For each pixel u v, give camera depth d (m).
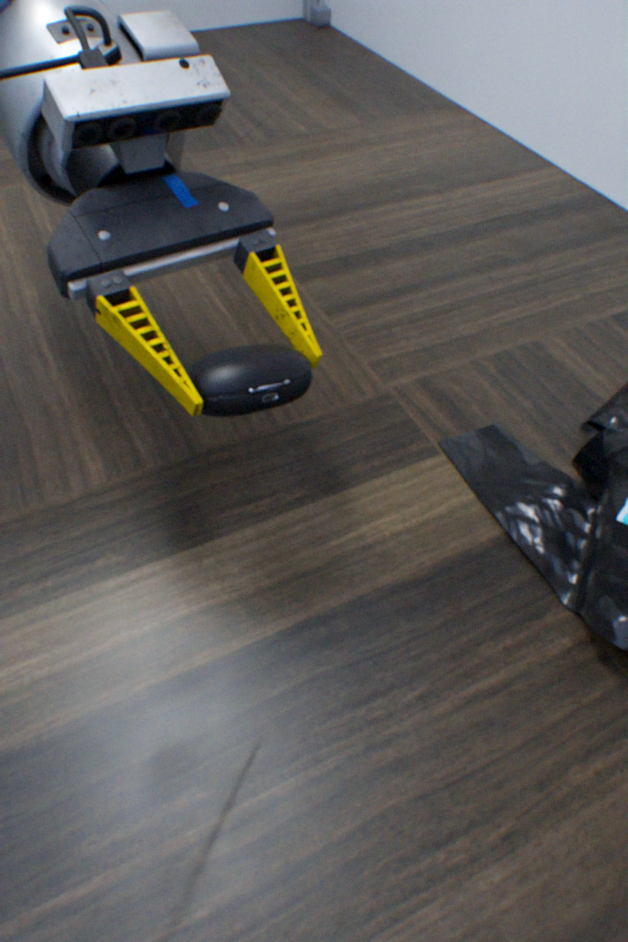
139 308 0.340
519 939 0.305
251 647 0.399
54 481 0.480
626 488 0.400
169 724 0.367
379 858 0.326
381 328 0.607
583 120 0.779
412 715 0.374
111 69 0.318
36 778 0.347
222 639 0.402
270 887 0.317
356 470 0.494
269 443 0.509
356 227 0.725
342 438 0.515
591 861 0.327
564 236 0.724
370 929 0.307
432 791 0.348
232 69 1.038
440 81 0.983
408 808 0.342
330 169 0.816
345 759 0.357
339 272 0.666
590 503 0.461
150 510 0.465
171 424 0.520
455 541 0.453
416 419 0.530
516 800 0.345
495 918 0.311
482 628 0.411
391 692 0.382
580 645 0.404
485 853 0.329
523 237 0.720
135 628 0.405
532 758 0.360
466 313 0.626
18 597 0.417
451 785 0.350
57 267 0.334
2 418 0.521
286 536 0.453
